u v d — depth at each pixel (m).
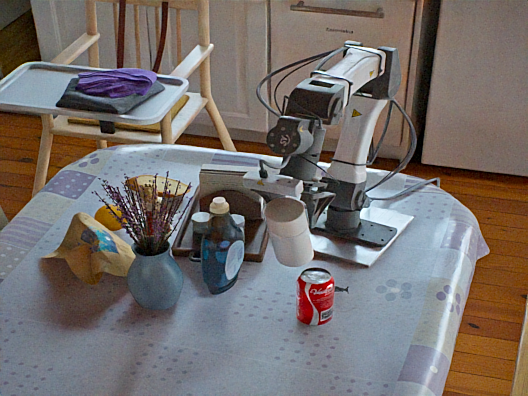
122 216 1.700
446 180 3.455
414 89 3.312
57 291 1.863
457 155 3.394
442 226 2.019
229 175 1.989
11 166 3.578
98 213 1.995
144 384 1.648
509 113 3.229
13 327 1.776
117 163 2.239
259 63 3.386
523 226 3.210
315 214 1.709
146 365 1.687
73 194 2.146
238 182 1.996
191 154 2.273
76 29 3.498
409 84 3.283
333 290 1.724
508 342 2.735
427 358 1.680
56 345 1.733
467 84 3.199
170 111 2.806
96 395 1.627
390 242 1.969
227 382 1.649
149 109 2.478
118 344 1.733
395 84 1.853
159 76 2.606
